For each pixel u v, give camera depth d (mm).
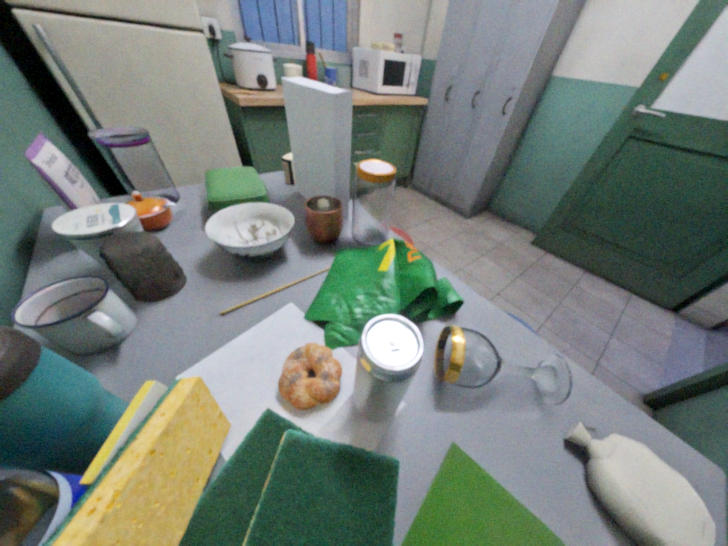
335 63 1953
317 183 643
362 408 285
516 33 1504
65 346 315
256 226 555
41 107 874
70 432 207
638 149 1408
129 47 920
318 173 617
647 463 272
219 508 221
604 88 1552
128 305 401
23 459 189
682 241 1440
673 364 1294
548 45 1495
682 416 944
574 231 1808
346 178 592
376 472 243
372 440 295
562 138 1806
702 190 1309
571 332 1387
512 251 1952
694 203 1347
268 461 249
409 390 345
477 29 1652
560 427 328
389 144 2165
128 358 338
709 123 1203
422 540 233
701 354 1364
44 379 186
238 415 300
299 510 207
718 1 1059
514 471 287
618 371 1228
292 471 221
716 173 1254
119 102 982
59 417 197
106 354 339
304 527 202
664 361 1303
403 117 2088
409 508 254
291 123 619
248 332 385
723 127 1181
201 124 1182
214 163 1310
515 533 244
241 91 1412
